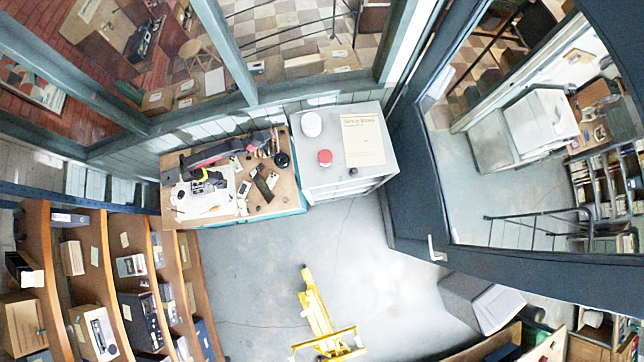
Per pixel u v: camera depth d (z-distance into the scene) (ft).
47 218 1.719
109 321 2.464
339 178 3.688
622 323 2.688
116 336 2.416
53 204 2.648
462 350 5.614
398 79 3.534
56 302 1.479
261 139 3.137
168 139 3.874
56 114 2.764
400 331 5.908
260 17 8.498
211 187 4.025
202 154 2.799
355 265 6.395
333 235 6.590
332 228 6.633
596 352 3.279
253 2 8.777
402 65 3.147
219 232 6.634
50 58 1.238
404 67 3.204
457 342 5.702
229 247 6.538
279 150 4.164
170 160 4.241
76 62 3.209
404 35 2.459
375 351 5.785
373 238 6.551
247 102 3.562
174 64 8.093
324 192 4.576
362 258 6.434
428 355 5.662
